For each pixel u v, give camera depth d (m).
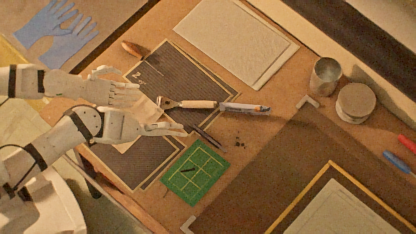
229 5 2.490
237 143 2.288
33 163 1.908
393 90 2.264
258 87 2.367
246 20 2.468
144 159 2.256
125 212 2.246
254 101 2.349
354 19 1.960
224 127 2.310
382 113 2.346
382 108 2.354
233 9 2.484
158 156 2.262
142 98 2.340
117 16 2.463
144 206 2.196
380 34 1.946
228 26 2.456
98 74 2.183
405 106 2.280
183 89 2.358
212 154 2.268
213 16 2.470
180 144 2.281
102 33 2.435
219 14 2.474
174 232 2.166
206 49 2.417
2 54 2.819
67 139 1.936
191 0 2.498
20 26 2.437
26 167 1.900
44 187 2.832
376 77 2.282
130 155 2.260
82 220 2.761
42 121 3.271
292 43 2.438
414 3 0.760
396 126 2.329
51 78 2.097
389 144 2.303
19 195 2.357
